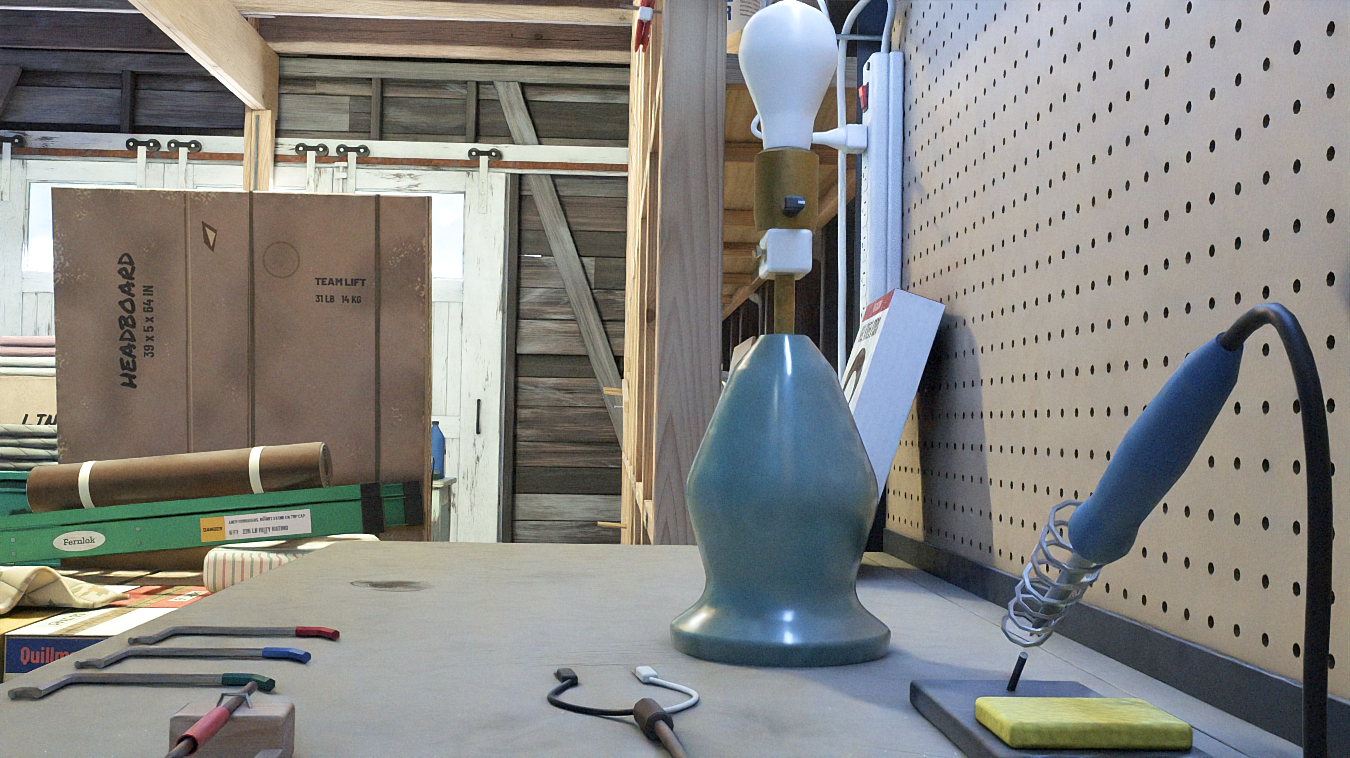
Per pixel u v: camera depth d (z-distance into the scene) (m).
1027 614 0.556
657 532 1.735
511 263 7.155
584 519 7.203
